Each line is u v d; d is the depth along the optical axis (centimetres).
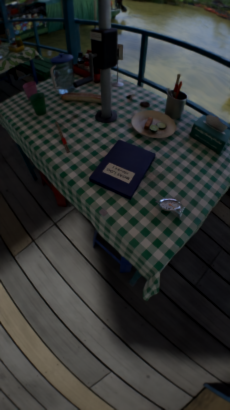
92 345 98.9
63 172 71.2
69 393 80.1
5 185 157.6
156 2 1746.8
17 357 90.5
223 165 74.3
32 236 135.1
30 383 81.4
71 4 127.8
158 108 93.1
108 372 89.5
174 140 80.7
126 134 81.9
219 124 72.4
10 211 144.9
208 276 120.8
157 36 110.5
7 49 166.7
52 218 142.6
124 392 81.7
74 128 84.0
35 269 122.8
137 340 100.7
